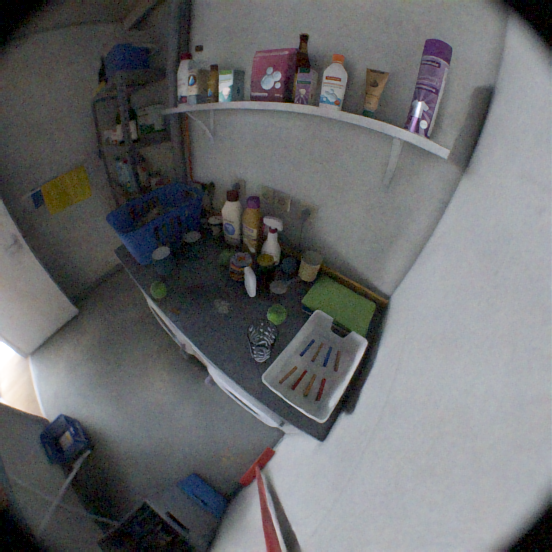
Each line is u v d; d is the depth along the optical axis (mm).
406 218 574
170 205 1019
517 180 130
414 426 174
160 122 878
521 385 64
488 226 203
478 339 150
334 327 692
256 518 307
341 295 742
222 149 868
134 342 1407
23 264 814
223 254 805
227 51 503
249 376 550
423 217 531
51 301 1147
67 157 916
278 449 886
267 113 632
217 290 762
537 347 63
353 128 506
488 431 71
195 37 490
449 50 131
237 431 1079
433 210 496
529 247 102
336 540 100
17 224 741
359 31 274
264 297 760
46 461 409
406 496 95
